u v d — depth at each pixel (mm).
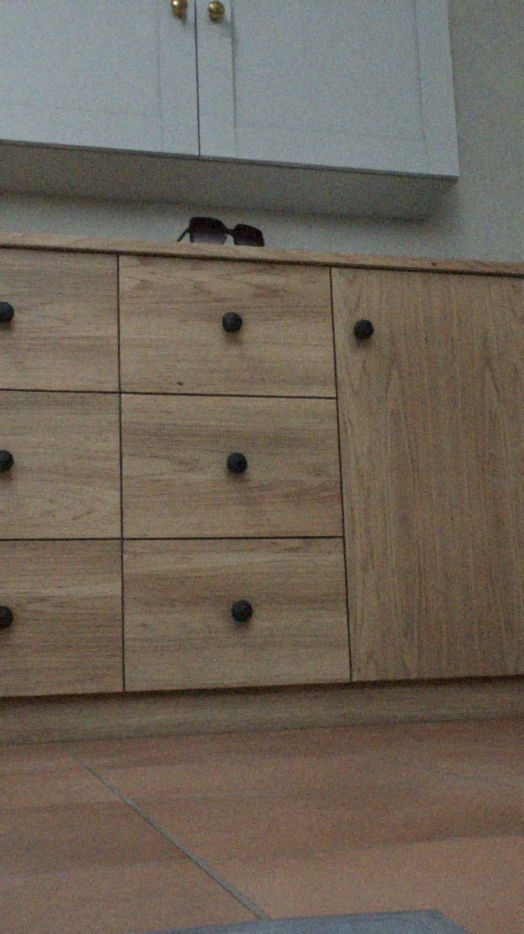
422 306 1904
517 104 2533
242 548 1743
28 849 649
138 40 2087
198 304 1801
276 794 877
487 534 1854
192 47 2104
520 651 1830
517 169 2500
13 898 509
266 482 1774
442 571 1821
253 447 1779
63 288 1749
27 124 1992
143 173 2127
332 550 1780
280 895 493
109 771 1134
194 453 1753
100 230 2223
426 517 1832
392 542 1809
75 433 1711
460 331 1913
